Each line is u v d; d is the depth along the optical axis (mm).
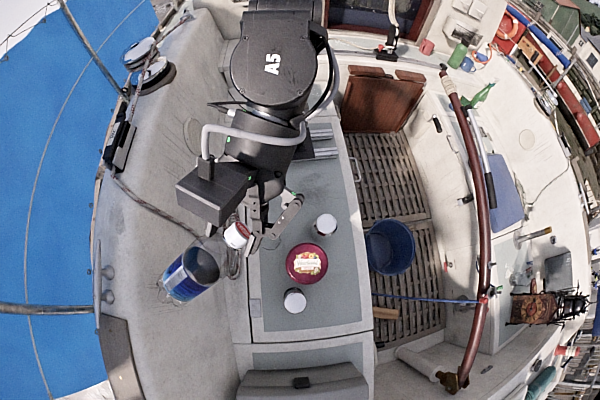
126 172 368
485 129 840
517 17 469
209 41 737
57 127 334
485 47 735
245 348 528
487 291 354
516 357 289
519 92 597
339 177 734
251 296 593
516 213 594
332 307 573
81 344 255
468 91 891
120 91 628
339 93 1016
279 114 186
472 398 256
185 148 546
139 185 367
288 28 109
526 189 642
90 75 461
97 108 518
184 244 476
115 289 279
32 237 226
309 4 141
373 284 949
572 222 319
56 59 282
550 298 268
